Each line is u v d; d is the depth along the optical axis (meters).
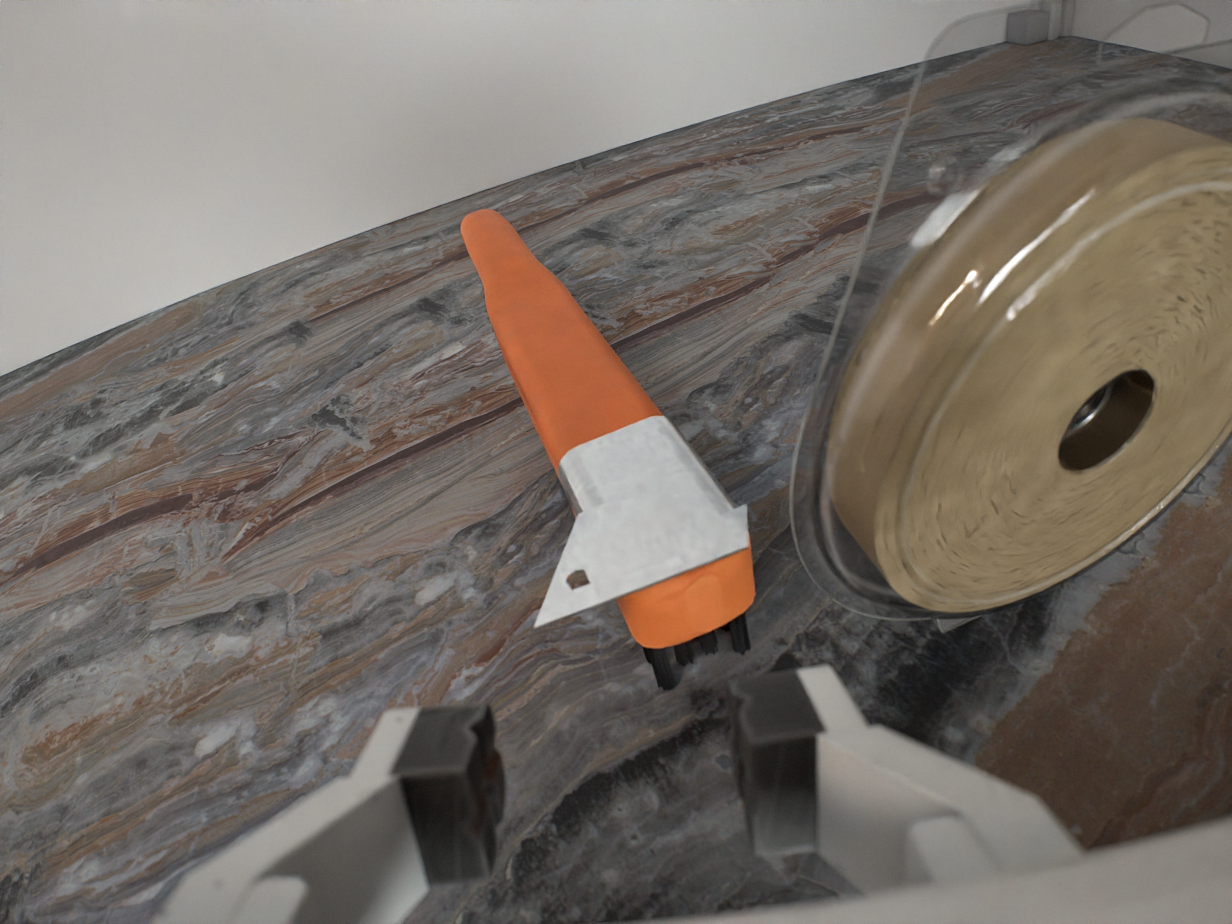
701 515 0.150
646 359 0.306
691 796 0.160
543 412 0.197
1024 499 0.137
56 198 0.450
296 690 0.208
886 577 0.139
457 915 0.149
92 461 0.355
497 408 0.302
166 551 0.278
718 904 0.140
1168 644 0.157
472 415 0.303
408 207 0.538
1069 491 0.141
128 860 0.174
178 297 0.521
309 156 0.492
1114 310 0.110
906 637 0.178
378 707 0.198
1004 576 0.155
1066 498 0.142
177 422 0.364
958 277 0.105
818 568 0.201
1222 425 0.146
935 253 0.110
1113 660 0.159
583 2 0.485
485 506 0.255
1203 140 0.097
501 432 0.288
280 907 0.057
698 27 0.519
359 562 0.247
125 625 0.248
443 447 0.289
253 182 0.490
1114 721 0.148
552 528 0.239
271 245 0.521
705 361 0.295
